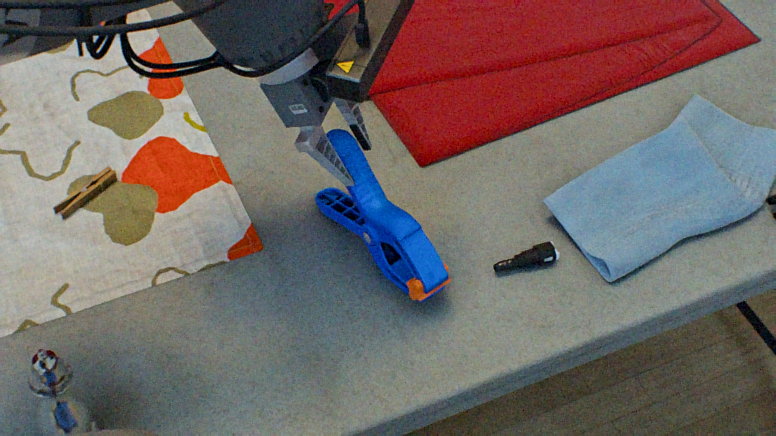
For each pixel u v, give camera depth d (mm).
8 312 1052
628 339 1083
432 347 1038
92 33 606
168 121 1217
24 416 983
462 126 1216
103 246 1105
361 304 1068
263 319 1054
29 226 1119
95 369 1015
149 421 982
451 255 1108
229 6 874
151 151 1188
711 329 1964
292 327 1049
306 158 1188
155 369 1017
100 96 1240
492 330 1052
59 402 905
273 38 904
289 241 1115
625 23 1328
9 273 1081
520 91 1252
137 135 1203
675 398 1872
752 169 1185
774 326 1971
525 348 1040
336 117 1228
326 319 1056
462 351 1036
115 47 1292
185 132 1207
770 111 1249
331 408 995
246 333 1044
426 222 1135
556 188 1168
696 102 1231
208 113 1228
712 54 1302
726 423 1844
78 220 1125
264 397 1000
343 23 925
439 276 1033
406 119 1221
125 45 886
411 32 1309
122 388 1003
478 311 1065
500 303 1072
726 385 1891
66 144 1192
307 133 987
